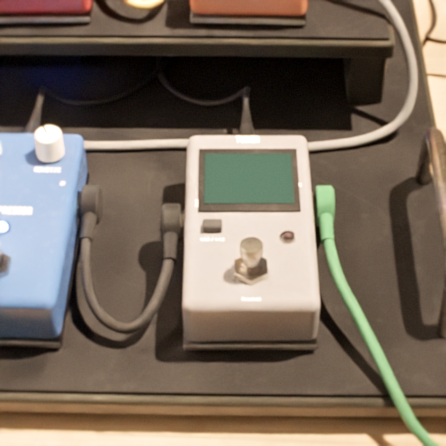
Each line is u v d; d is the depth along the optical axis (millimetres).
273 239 507
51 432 498
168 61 641
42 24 580
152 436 497
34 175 535
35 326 491
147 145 593
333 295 527
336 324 515
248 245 480
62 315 501
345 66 634
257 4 567
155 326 513
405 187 577
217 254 500
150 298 525
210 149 546
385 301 524
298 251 501
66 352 503
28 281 489
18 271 493
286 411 490
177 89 632
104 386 490
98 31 575
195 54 578
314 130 608
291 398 488
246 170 536
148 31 575
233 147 549
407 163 590
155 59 651
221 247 503
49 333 494
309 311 482
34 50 577
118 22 581
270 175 533
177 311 520
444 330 506
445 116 649
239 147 549
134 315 518
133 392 488
